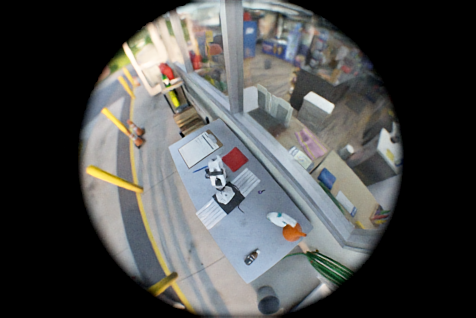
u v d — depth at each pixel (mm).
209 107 1256
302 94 2042
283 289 958
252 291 972
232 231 613
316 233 659
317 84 1644
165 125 2322
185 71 1434
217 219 611
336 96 2029
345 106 2665
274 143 747
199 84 1174
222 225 630
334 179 794
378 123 1572
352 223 620
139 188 1542
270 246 564
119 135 2299
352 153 1610
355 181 777
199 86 1217
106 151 2064
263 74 3377
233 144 900
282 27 6249
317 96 1612
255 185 704
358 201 693
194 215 1469
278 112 853
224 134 949
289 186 685
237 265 516
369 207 655
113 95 3823
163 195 1595
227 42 425
